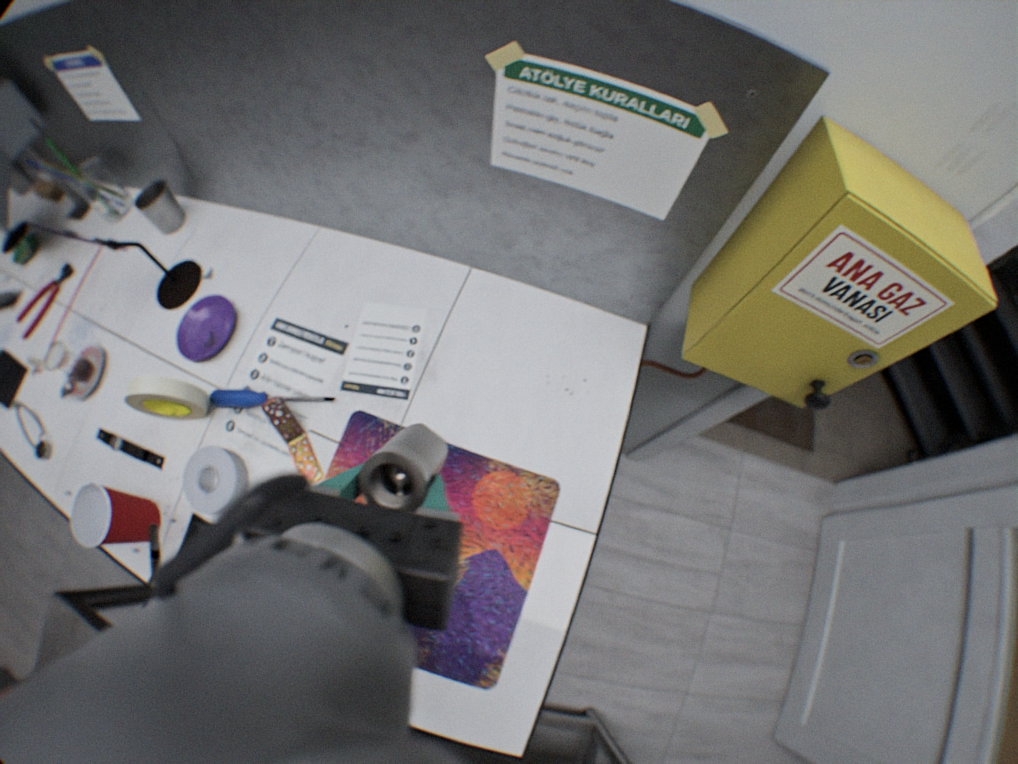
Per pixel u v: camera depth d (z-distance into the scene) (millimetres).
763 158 311
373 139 435
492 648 462
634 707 1084
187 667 59
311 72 348
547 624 481
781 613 1226
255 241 627
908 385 1509
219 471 458
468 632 466
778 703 1101
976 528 683
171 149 507
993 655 499
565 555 515
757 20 211
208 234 625
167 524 453
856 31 182
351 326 591
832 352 366
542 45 283
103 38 284
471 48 300
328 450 526
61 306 536
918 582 820
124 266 583
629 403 596
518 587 493
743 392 726
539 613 485
